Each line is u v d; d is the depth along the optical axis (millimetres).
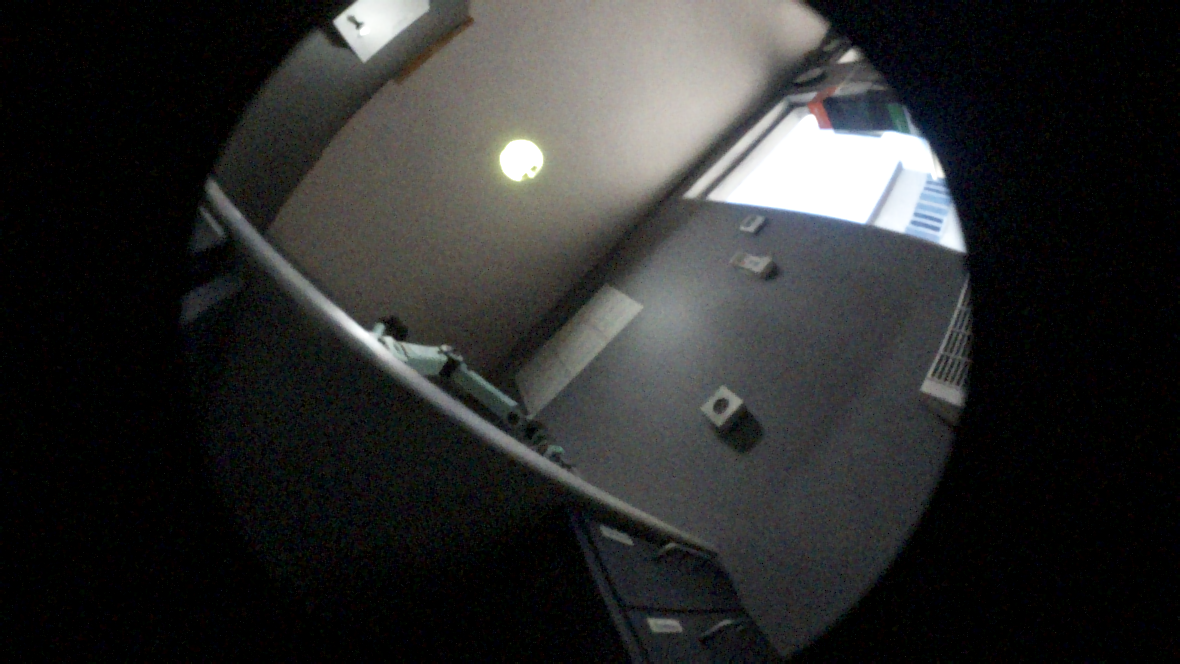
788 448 612
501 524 341
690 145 1771
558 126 1544
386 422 263
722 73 1654
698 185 1691
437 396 280
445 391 1760
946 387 354
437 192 1491
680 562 429
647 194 1803
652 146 1714
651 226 1704
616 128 1626
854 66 1303
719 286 1084
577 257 1813
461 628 299
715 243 1245
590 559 289
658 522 453
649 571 340
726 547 562
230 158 512
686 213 1548
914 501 345
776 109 1660
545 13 1290
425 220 1519
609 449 960
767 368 773
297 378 225
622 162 1701
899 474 400
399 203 1451
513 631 264
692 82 1633
